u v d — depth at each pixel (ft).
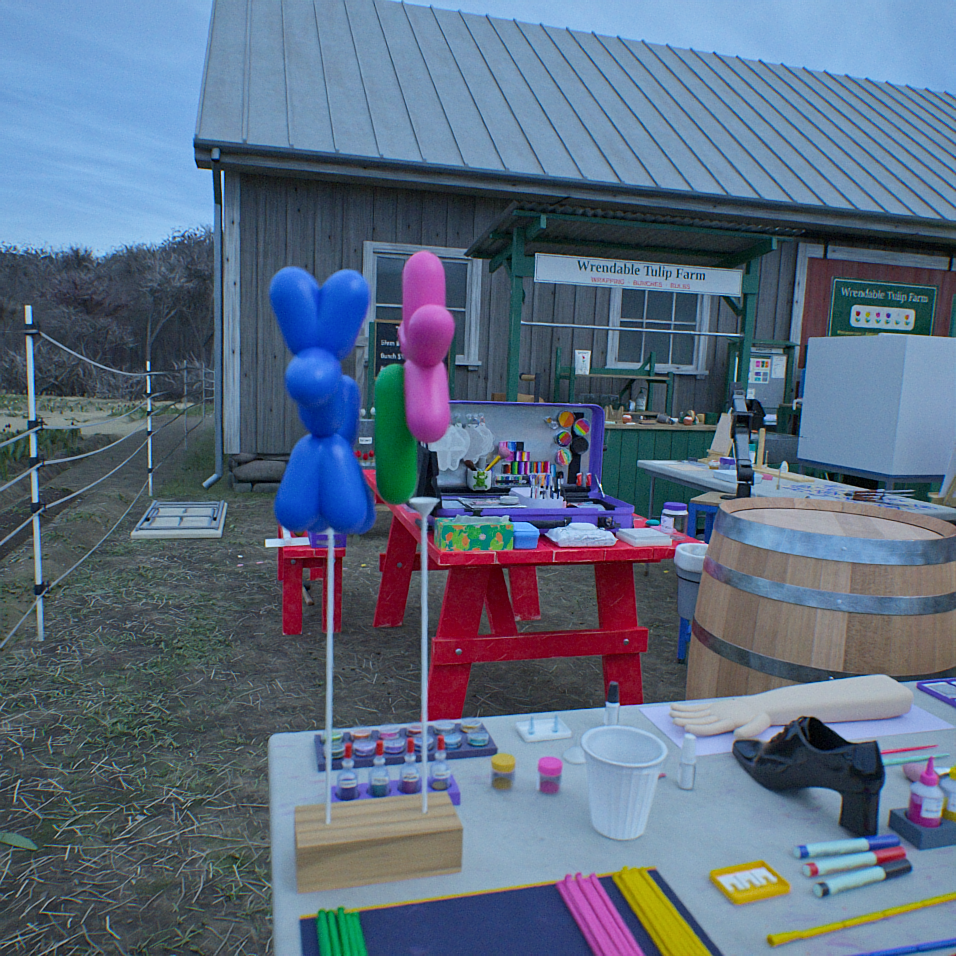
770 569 6.257
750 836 3.220
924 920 2.745
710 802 3.467
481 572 9.142
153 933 5.874
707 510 11.376
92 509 20.128
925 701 4.659
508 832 3.185
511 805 3.383
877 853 3.046
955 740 4.159
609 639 9.568
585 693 10.617
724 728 4.088
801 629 6.082
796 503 7.770
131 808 7.470
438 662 9.034
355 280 2.193
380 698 10.195
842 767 3.230
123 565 16.001
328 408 2.290
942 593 6.044
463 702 9.324
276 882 2.836
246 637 12.202
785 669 6.143
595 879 2.825
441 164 23.719
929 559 5.980
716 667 6.652
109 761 8.329
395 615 12.968
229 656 11.401
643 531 8.793
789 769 3.482
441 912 2.686
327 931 2.514
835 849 3.095
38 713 9.351
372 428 19.578
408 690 10.481
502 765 3.462
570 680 11.041
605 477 20.115
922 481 17.222
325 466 2.350
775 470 16.010
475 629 9.227
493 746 3.821
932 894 2.888
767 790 3.586
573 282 19.065
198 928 5.949
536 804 3.399
